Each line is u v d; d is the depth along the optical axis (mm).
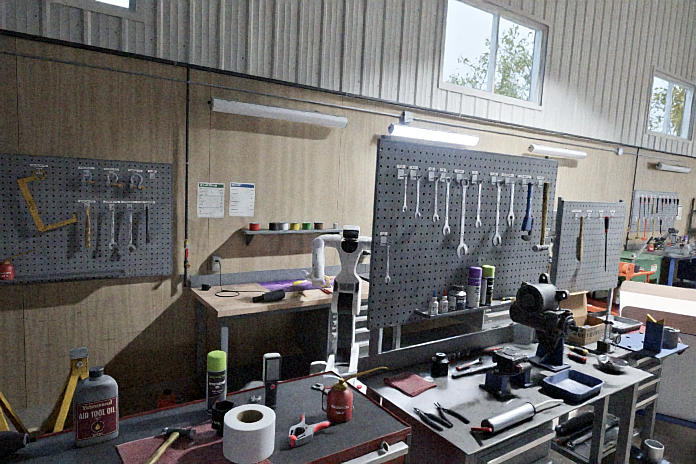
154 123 3328
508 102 5495
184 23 3377
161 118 3350
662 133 7992
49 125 2976
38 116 2938
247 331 3944
